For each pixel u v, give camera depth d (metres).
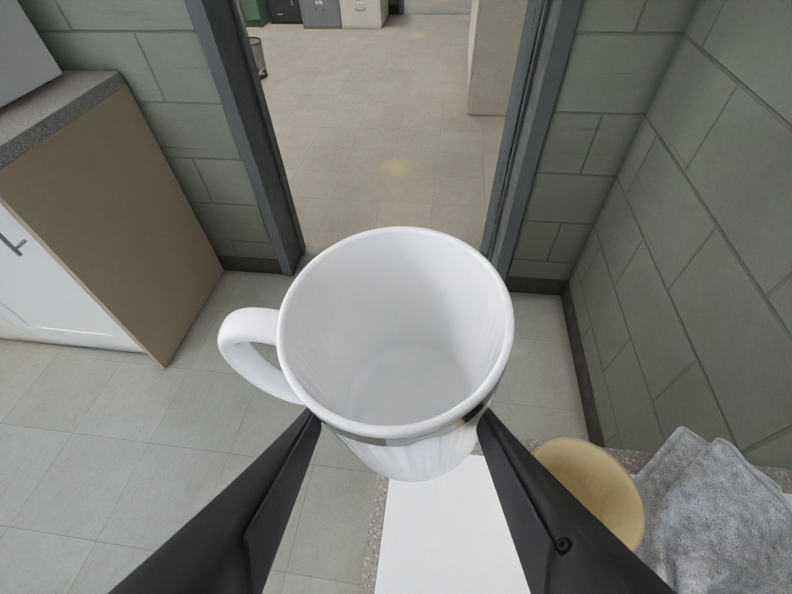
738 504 0.362
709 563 0.321
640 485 0.386
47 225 1.046
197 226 1.692
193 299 1.706
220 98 1.249
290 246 1.815
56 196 1.064
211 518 0.082
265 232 1.696
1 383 1.542
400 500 0.388
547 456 0.374
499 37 2.564
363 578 0.348
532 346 1.576
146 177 1.379
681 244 0.911
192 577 0.067
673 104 0.990
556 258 1.589
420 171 2.466
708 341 0.796
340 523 1.181
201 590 0.066
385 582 0.345
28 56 1.091
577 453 0.362
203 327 1.695
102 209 1.211
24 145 0.973
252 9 4.538
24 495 1.263
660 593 0.065
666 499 0.356
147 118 1.351
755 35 0.738
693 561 0.324
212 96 1.260
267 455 0.109
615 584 0.066
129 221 1.320
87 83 1.168
